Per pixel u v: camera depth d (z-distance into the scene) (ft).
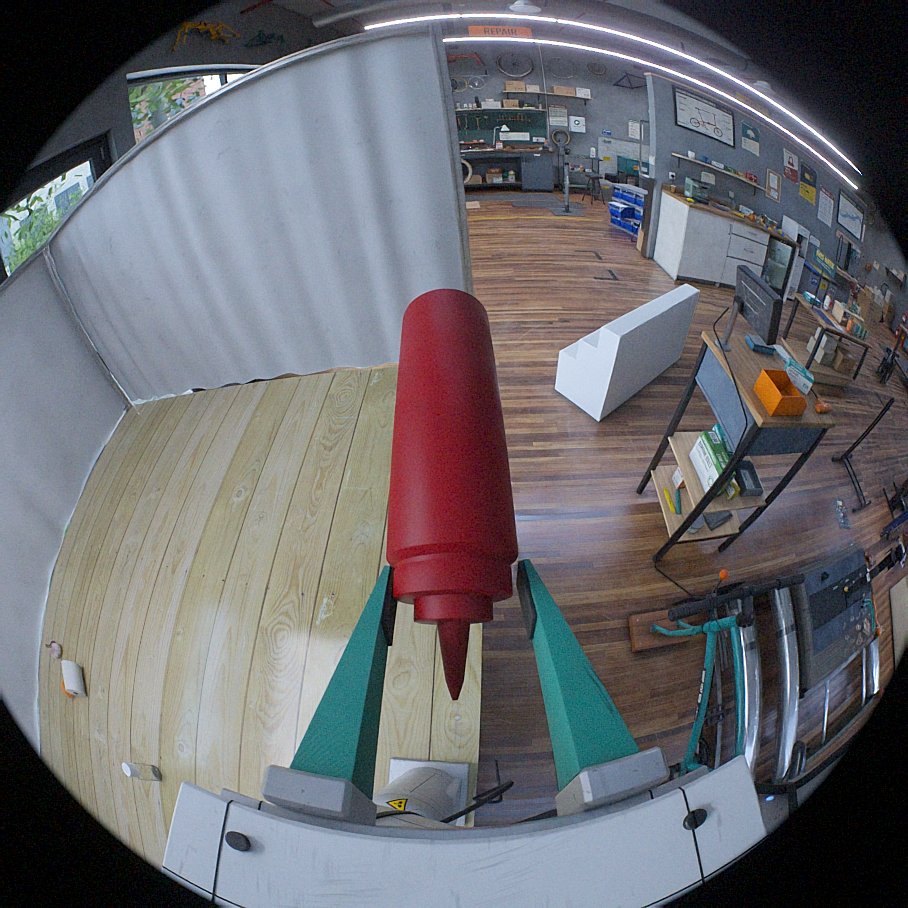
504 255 11.361
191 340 2.756
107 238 1.763
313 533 2.077
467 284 2.317
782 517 4.367
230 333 2.763
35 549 1.763
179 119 1.111
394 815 0.479
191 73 2.873
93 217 1.512
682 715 3.043
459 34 10.425
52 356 2.065
